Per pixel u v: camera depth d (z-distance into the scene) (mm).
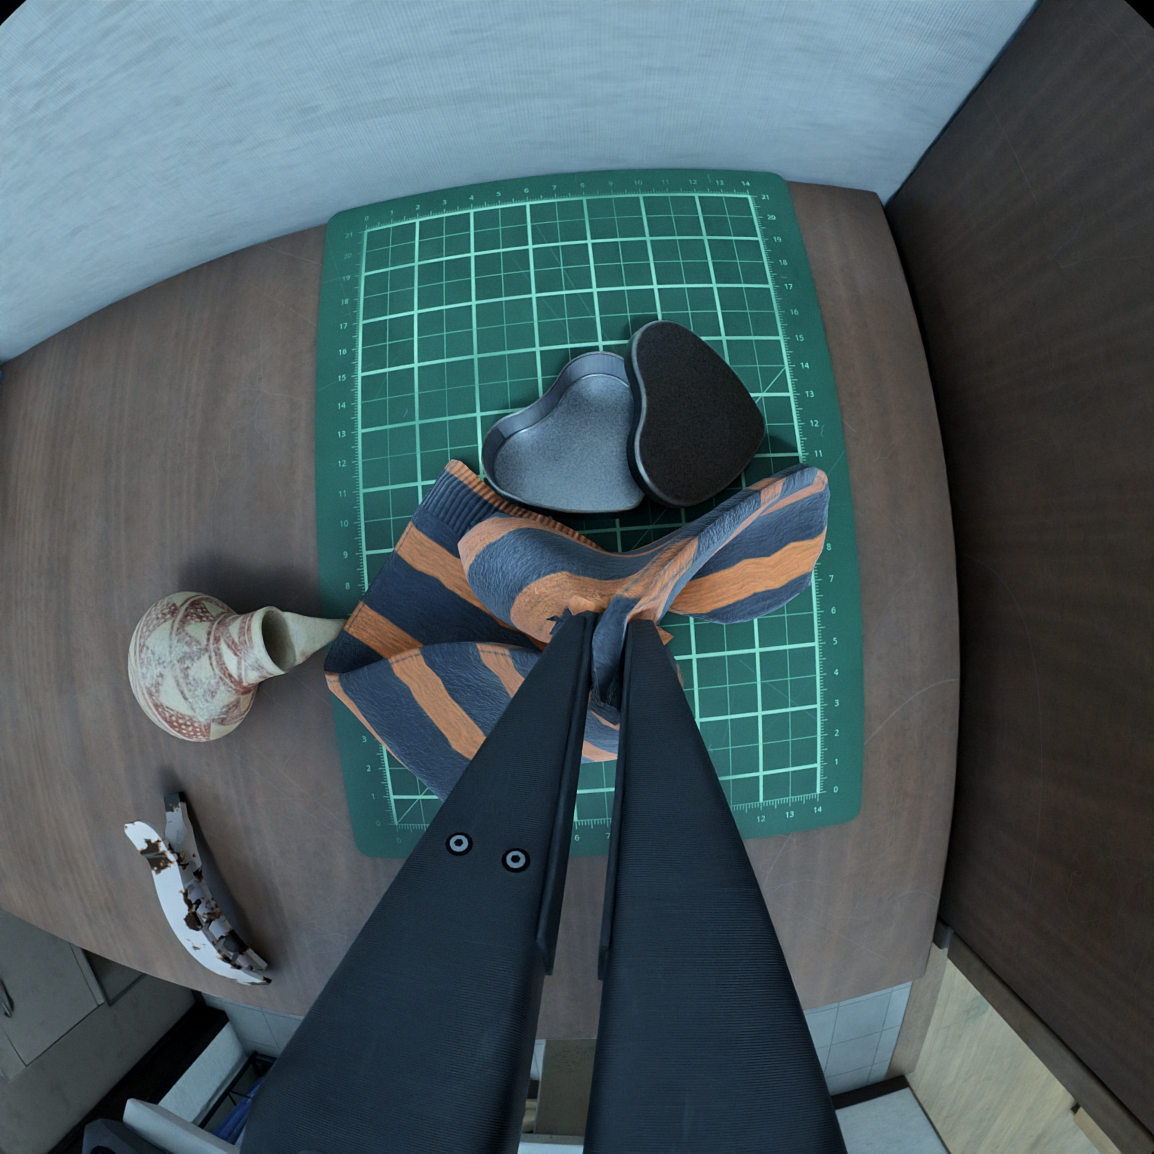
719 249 227
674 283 228
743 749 229
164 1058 947
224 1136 850
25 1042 507
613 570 139
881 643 229
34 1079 504
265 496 237
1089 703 152
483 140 200
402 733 202
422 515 221
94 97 99
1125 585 133
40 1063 554
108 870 245
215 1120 956
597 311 229
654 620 130
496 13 126
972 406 214
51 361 243
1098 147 88
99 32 70
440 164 213
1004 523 203
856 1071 1187
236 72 123
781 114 182
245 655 192
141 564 240
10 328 217
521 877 75
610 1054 55
